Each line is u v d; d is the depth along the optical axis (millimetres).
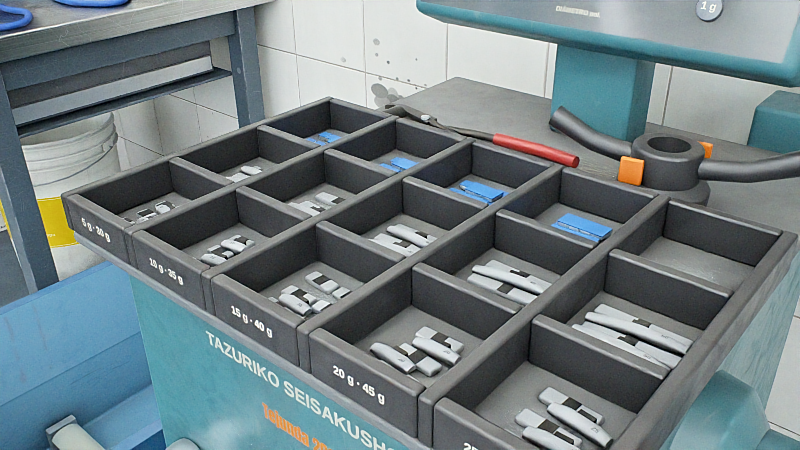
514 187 769
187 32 1445
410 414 454
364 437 556
